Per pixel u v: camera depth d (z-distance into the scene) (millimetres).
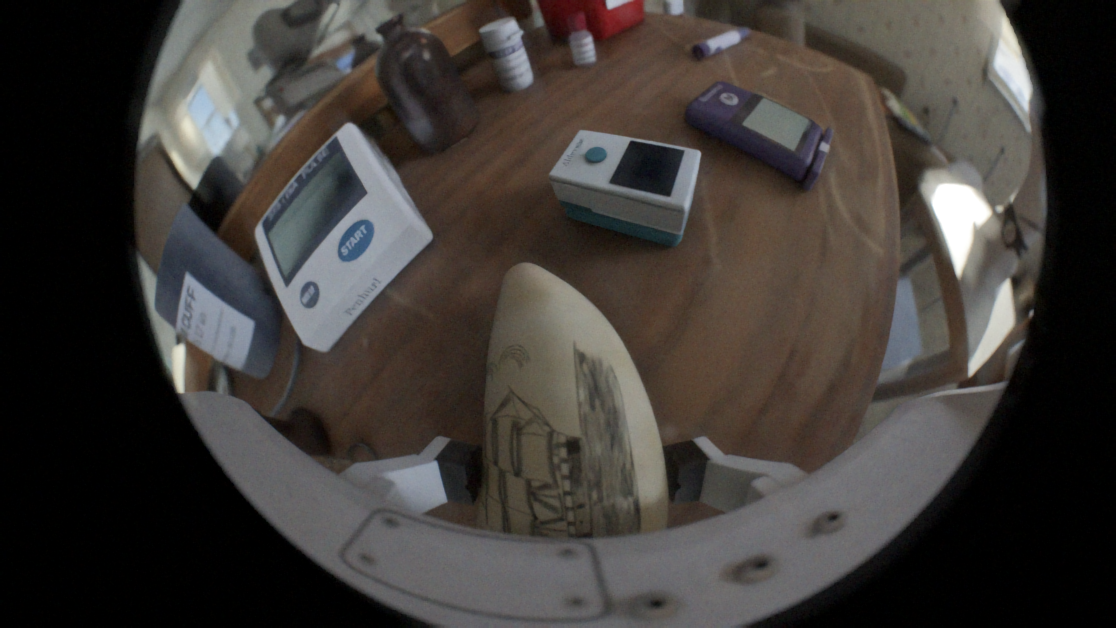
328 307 104
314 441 58
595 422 56
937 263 214
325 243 113
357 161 131
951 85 379
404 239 131
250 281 104
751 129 139
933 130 585
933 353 377
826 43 742
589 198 117
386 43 138
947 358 192
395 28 136
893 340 379
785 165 129
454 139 198
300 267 103
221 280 68
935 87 472
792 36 519
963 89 318
